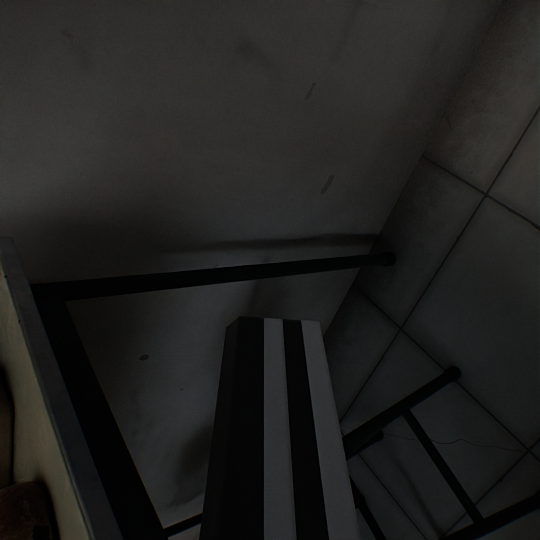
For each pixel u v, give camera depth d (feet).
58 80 1.669
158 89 1.888
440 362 3.029
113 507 1.237
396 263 3.270
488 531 2.222
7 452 1.647
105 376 2.745
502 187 2.679
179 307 2.728
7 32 1.498
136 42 1.734
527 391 2.605
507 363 2.690
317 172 2.664
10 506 1.213
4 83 1.582
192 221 2.396
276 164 2.465
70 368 1.583
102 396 1.532
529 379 2.595
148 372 2.934
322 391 0.201
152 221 2.264
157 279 2.160
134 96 1.853
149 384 3.013
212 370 3.296
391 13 2.269
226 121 2.148
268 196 2.574
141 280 2.111
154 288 2.159
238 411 0.187
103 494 1.110
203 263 2.617
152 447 3.491
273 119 2.281
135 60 1.771
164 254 2.428
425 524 3.145
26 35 1.532
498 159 2.690
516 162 2.611
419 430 2.510
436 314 3.041
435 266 3.035
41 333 1.474
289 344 0.230
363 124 2.628
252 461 0.165
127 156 1.992
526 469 2.616
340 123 2.531
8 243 1.800
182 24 1.783
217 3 1.804
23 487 1.277
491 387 2.768
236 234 2.618
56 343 1.655
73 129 1.803
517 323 2.639
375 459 3.468
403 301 3.235
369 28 2.254
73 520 1.104
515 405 2.659
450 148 2.921
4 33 1.496
